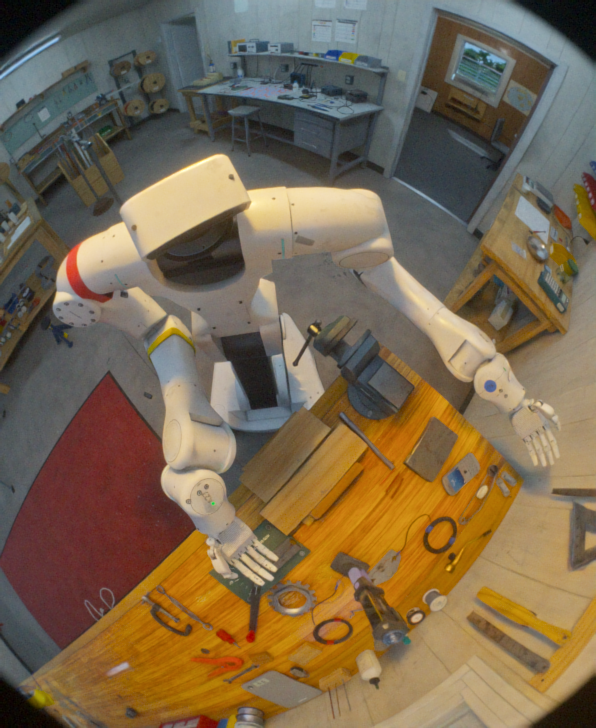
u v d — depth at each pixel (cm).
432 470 64.1
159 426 158.9
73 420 157.1
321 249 34.1
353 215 30.7
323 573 58.6
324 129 161.0
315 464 64.4
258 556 45.7
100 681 32.5
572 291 90.2
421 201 219.4
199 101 297.1
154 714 29.0
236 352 72.8
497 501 62.7
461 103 256.5
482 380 46.8
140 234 21.5
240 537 43.7
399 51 93.2
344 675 42.4
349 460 64.6
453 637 37.2
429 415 70.8
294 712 36.7
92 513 138.5
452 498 63.9
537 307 93.9
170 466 37.2
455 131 296.1
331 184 214.4
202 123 238.6
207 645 49.3
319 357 172.3
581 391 58.2
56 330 160.4
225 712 36.2
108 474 147.7
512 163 121.0
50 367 169.0
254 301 54.9
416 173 235.3
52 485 141.3
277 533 61.5
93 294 32.5
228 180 22.2
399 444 68.6
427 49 79.8
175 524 141.0
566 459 50.4
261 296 57.3
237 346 71.6
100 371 168.5
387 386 62.8
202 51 159.8
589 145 50.7
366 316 180.7
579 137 53.5
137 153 258.0
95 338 175.9
